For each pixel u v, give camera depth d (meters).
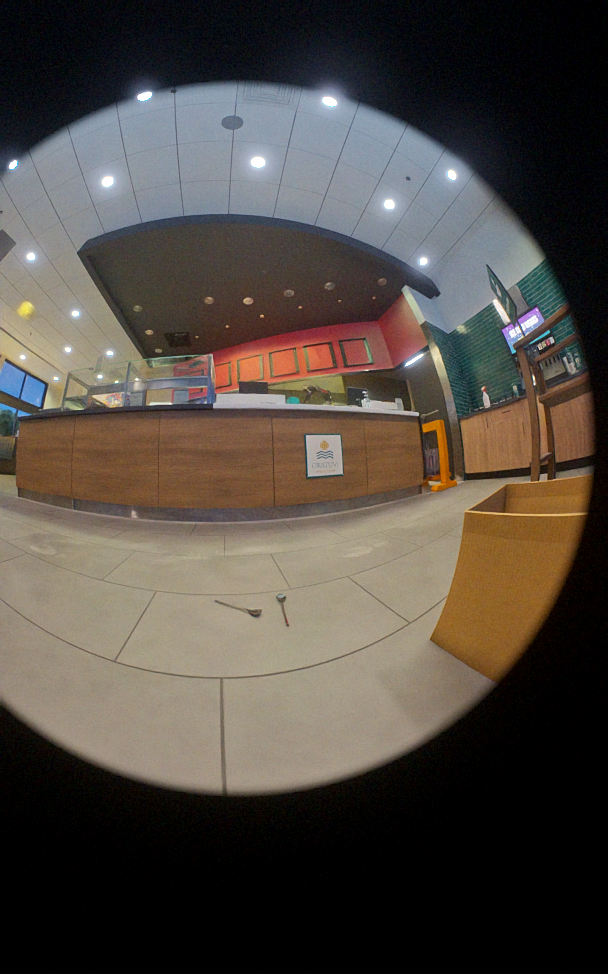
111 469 1.365
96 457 1.369
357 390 2.216
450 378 1.773
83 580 0.420
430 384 2.142
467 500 0.841
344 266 2.112
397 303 2.492
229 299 3.070
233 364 4.505
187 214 1.553
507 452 0.866
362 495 1.457
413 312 2.187
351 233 1.660
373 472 1.495
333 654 0.209
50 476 1.301
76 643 0.171
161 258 2.045
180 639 0.280
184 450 1.428
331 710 0.080
